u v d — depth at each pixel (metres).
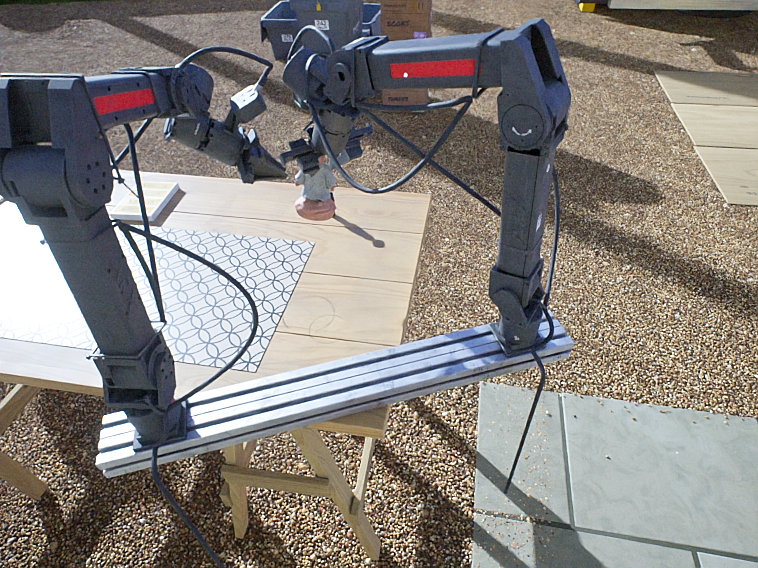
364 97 0.646
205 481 1.467
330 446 1.539
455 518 1.373
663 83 3.562
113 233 0.537
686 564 1.271
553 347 0.785
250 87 0.756
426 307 1.978
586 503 1.388
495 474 1.457
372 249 1.045
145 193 1.202
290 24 3.947
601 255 2.184
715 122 3.083
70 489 1.464
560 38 4.425
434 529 1.353
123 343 0.582
